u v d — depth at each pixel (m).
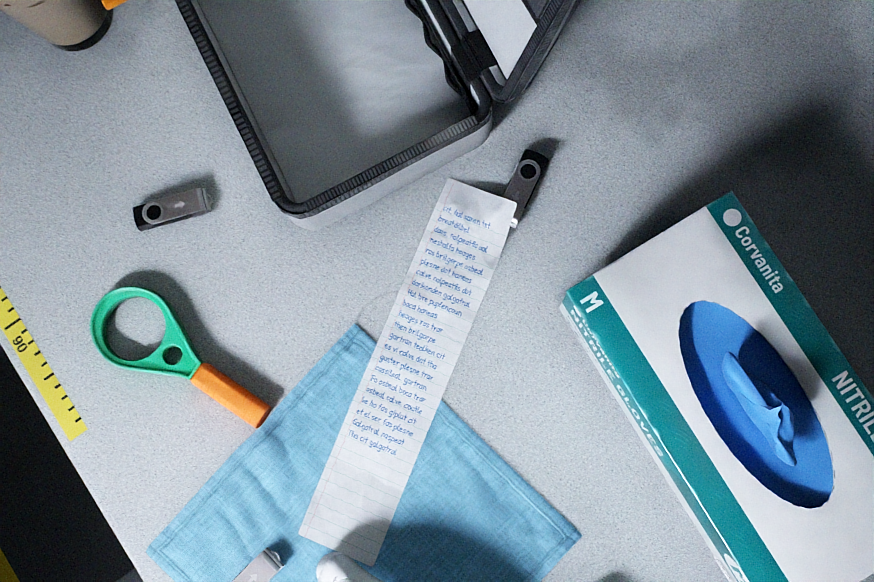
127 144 0.651
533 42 0.497
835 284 0.601
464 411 0.606
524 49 0.508
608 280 0.540
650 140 0.624
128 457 0.618
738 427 0.529
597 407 0.600
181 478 0.613
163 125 0.651
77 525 1.514
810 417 0.527
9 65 0.666
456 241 0.622
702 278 0.537
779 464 0.526
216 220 0.638
